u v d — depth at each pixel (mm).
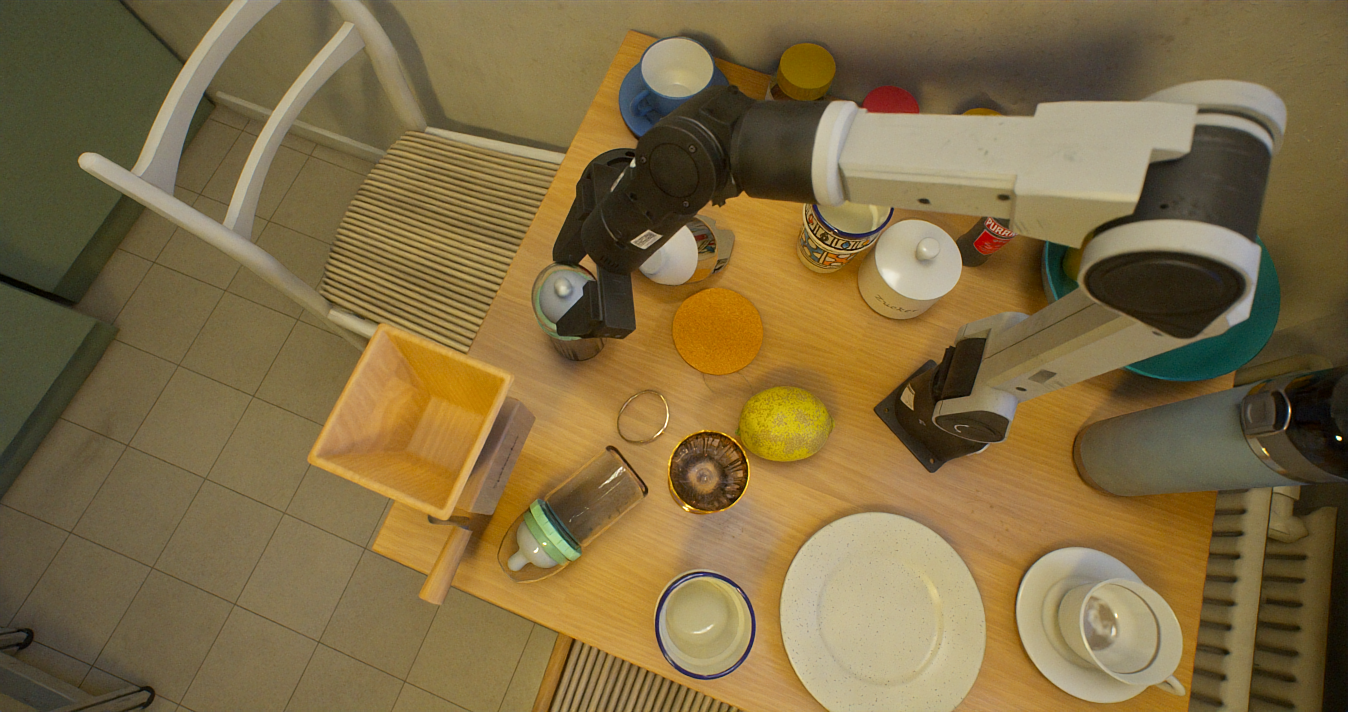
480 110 1193
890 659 611
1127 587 585
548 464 667
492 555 642
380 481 394
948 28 672
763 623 625
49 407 1399
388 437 449
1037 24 632
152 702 1271
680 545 645
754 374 695
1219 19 569
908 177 326
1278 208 727
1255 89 281
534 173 1111
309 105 1459
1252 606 673
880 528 635
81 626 1310
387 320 1033
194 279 1521
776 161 356
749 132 362
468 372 422
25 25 1187
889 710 591
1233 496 730
